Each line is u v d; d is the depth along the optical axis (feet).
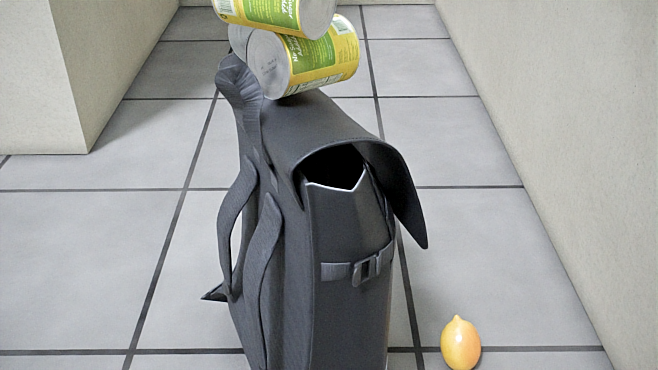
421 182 4.396
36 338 3.201
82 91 4.653
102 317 3.322
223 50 6.552
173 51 6.540
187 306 3.385
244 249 2.925
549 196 3.839
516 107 4.485
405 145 4.837
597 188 3.161
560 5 3.635
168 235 3.912
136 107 5.435
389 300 2.347
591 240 3.238
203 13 7.585
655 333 2.616
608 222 3.042
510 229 3.934
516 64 4.476
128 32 5.759
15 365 3.055
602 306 3.116
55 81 4.412
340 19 2.182
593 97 3.199
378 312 2.219
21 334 3.225
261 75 2.129
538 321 3.271
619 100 2.918
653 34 2.611
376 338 2.297
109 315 3.334
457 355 2.894
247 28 2.272
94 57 4.901
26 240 3.882
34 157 4.732
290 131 1.969
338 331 2.232
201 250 3.785
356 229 1.904
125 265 3.674
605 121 3.065
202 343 3.163
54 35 4.220
